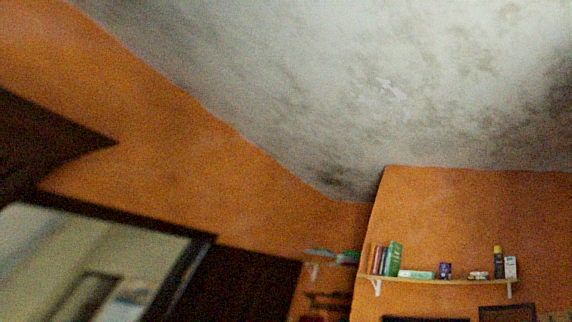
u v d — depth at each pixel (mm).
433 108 1086
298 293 1094
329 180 1465
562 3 753
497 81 1032
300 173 1282
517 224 1502
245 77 521
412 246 1157
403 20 657
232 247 607
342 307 1243
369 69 779
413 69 856
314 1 454
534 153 1625
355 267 1393
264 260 805
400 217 1236
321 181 1455
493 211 1507
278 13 417
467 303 1067
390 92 922
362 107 942
